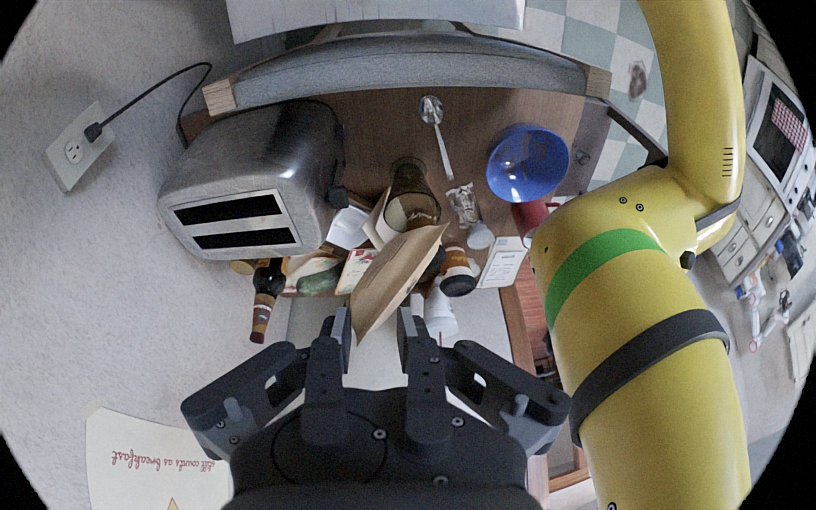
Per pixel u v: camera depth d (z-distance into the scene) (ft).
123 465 0.558
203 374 1.521
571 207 0.747
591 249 0.546
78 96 0.509
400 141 1.502
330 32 1.921
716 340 0.207
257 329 1.461
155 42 0.917
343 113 1.352
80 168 0.593
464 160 1.602
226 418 0.234
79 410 0.455
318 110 1.198
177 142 1.384
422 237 0.514
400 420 0.242
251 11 0.811
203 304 1.672
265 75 0.705
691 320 0.249
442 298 2.431
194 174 0.934
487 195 1.822
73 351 0.546
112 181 0.876
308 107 1.190
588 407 0.333
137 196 1.078
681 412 0.176
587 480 6.012
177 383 1.239
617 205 0.630
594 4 2.019
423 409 0.224
